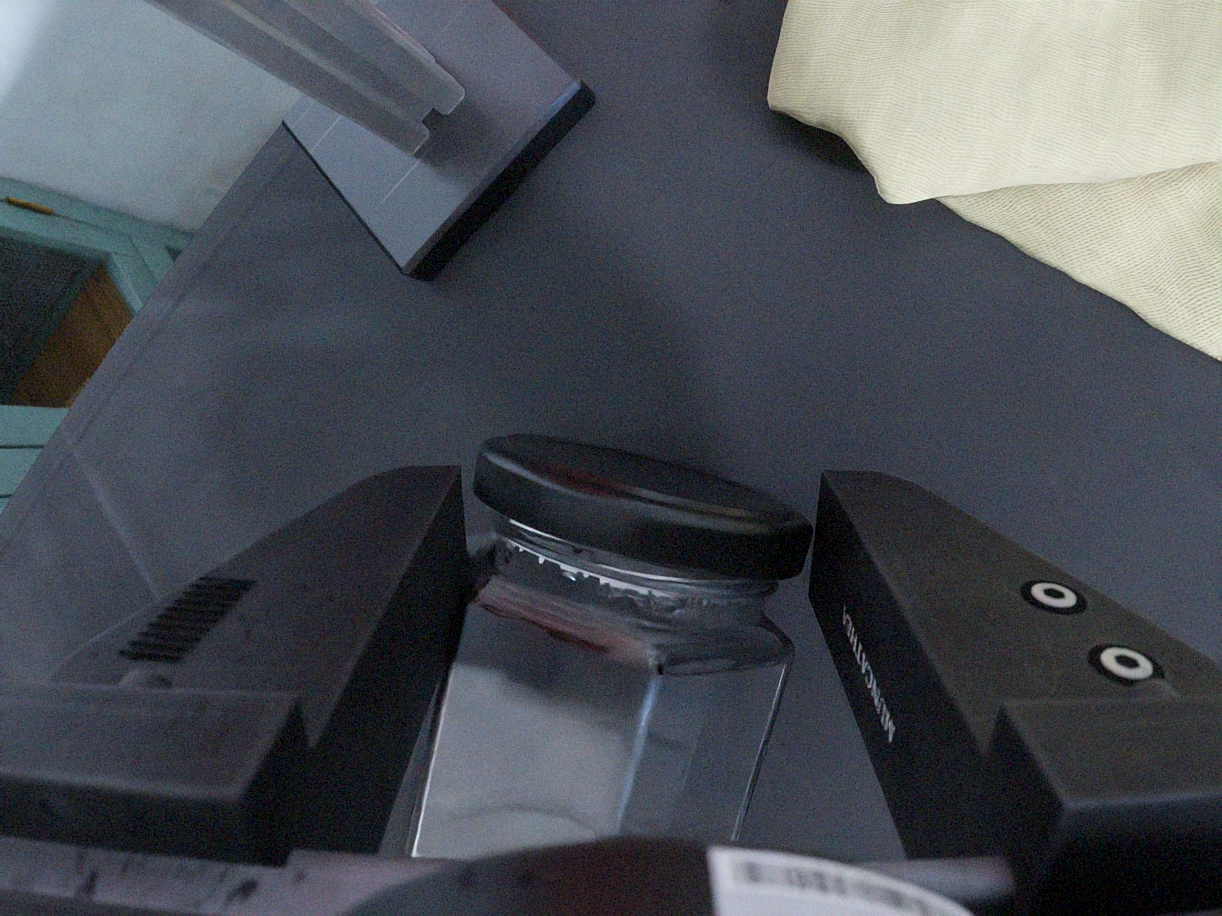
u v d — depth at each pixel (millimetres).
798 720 165
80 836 59
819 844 163
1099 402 146
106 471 231
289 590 98
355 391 201
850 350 162
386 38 149
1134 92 131
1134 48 133
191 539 219
